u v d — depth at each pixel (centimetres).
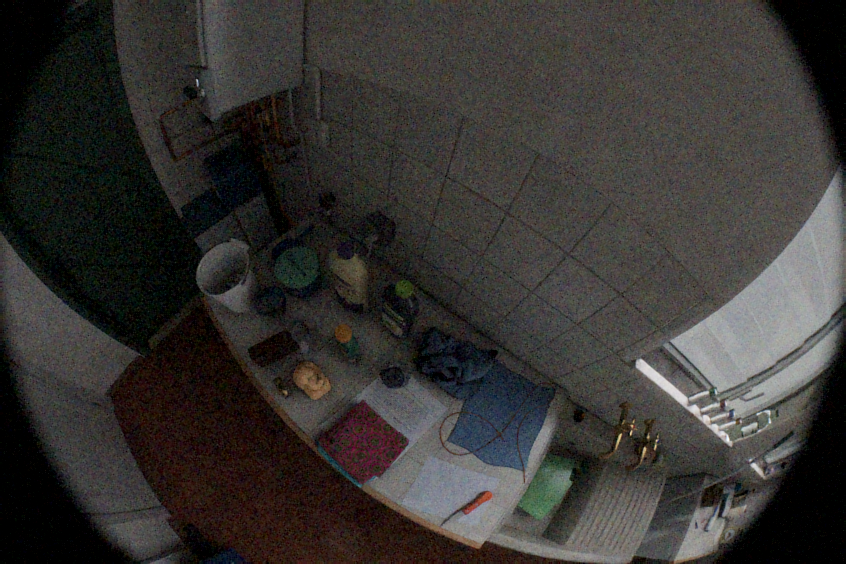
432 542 74.0
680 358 42.2
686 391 36.6
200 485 60.1
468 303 72.7
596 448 61.8
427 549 70.1
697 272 25.2
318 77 51.8
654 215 28.0
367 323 73.5
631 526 28.3
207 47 27.8
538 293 53.3
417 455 51.0
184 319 127.5
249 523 56.6
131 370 81.8
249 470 82.4
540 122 33.2
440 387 64.6
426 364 63.2
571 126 30.4
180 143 77.9
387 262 88.2
